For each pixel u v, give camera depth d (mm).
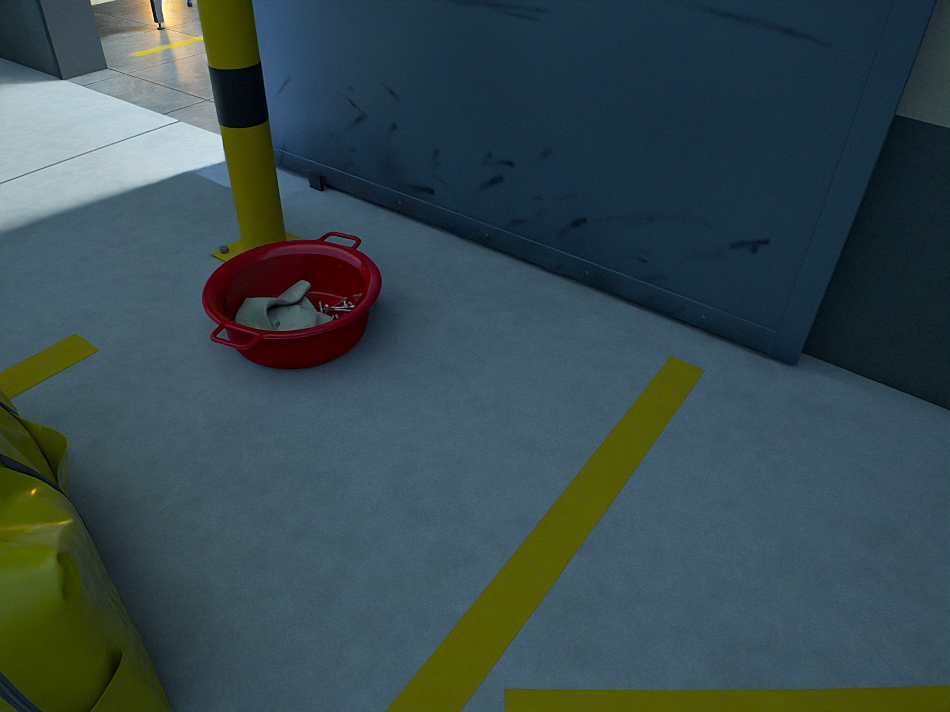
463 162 1735
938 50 1101
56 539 720
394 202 1951
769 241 1367
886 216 1282
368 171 1956
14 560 670
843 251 1364
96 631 723
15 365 1406
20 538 712
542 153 1583
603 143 1478
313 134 2016
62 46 2848
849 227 1257
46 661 673
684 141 1369
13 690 656
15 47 3052
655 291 1584
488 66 1550
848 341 1450
